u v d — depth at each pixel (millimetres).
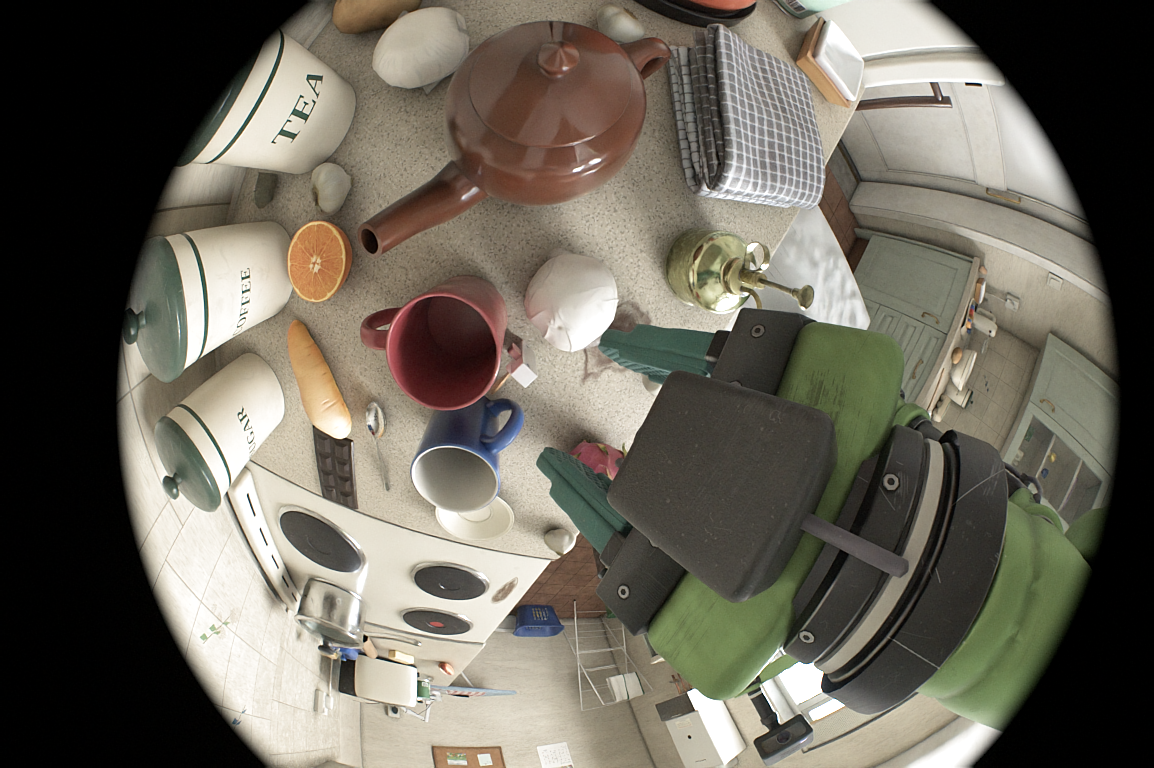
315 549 299
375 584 391
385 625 482
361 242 105
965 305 679
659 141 207
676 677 1822
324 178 104
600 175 148
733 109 145
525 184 134
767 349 70
